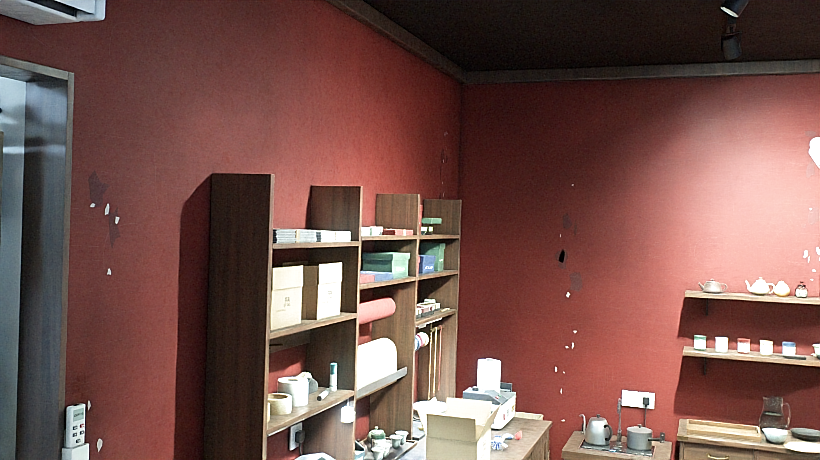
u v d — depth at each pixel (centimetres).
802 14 328.2
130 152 204.5
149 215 212.3
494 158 469.9
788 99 416.6
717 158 428.2
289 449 287.9
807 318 413.1
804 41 373.5
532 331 461.8
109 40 196.0
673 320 435.5
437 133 437.2
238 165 251.9
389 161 372.1
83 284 190.4
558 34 374.9
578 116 453.4
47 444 184.8
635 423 442.0
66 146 183.6
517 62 441.5
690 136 433.0
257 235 232.4
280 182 277.2
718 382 427.5
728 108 426.5
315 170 301.8
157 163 214.7
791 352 403.4
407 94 391.6
